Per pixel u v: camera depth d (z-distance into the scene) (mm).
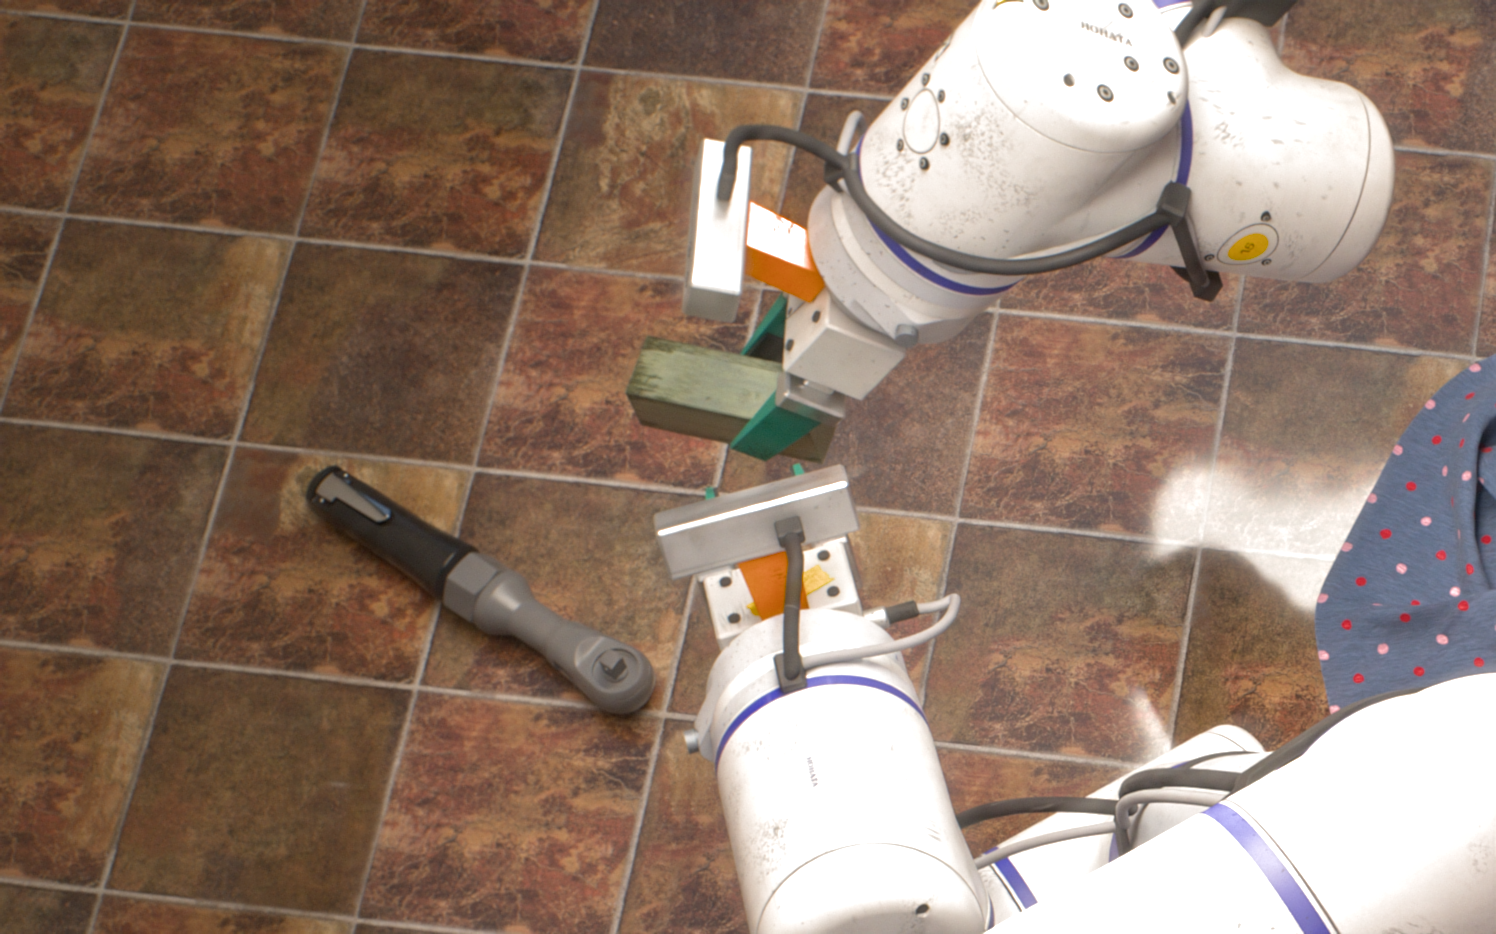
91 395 2039
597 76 2132
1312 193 1606
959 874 1455
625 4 2155
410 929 1895
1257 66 1603
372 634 1972
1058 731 1942
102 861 1914
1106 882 1017
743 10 2152
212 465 2019
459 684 1958
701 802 1926
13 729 1948
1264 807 1020
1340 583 1979
